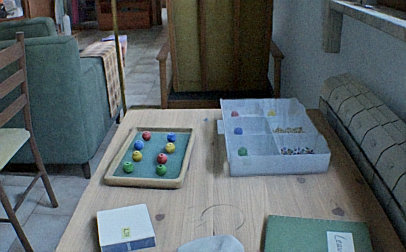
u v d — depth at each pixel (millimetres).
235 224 514
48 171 1974
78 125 1710
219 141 750
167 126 822
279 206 549
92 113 1816
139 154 661
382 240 463
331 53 1200
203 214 537
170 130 774
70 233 496
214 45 1946
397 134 611
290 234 476
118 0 6094
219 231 502
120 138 773
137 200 571
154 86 3274
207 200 569
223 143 742
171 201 568
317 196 567
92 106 1814
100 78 1941
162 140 744
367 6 849
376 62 838
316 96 1413
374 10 808
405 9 814
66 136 1726
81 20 5797
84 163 1863
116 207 554
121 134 790
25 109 1402
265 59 1965
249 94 2168
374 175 612
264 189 591
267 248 454
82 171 1974
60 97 1627
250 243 477
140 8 6181
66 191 1797
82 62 1859
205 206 555
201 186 605
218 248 452
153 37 5412
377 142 622
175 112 895
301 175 625
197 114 881
